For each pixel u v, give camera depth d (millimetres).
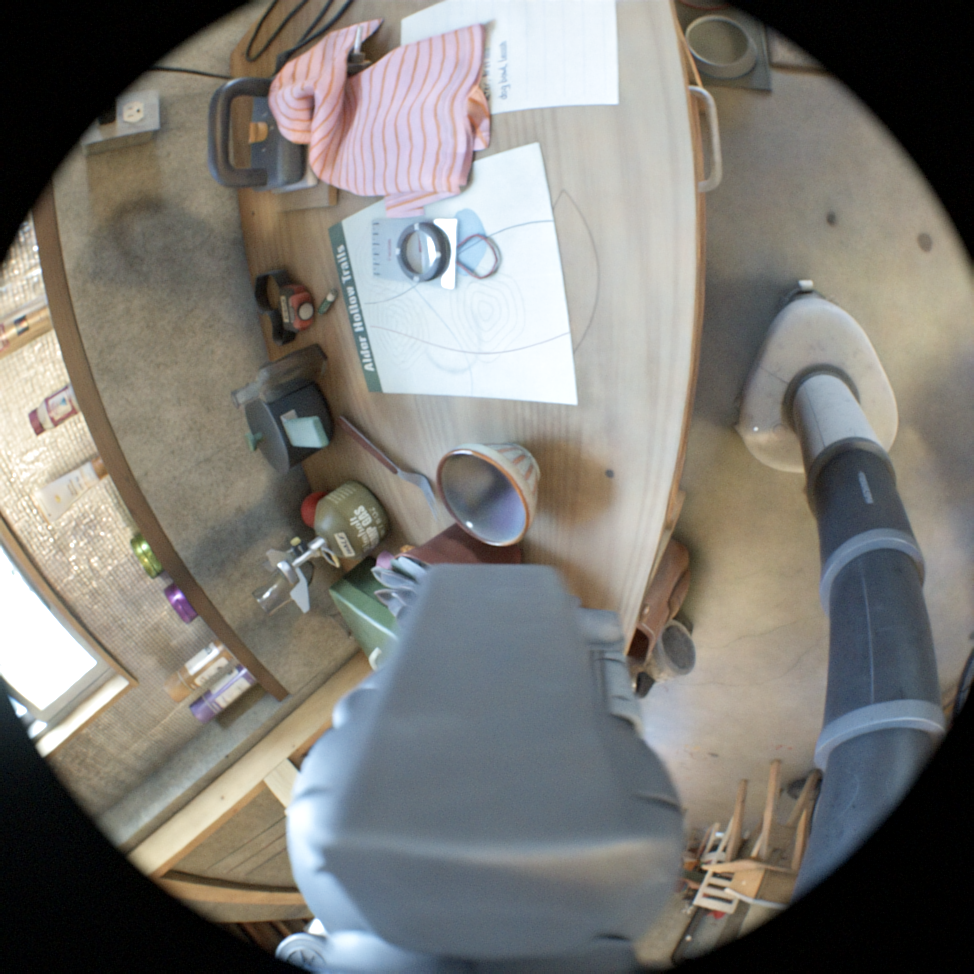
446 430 397
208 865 507
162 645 568
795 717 1280
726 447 1041
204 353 475
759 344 838
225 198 402
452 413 380
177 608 517
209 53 232
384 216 299
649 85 136
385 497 543
